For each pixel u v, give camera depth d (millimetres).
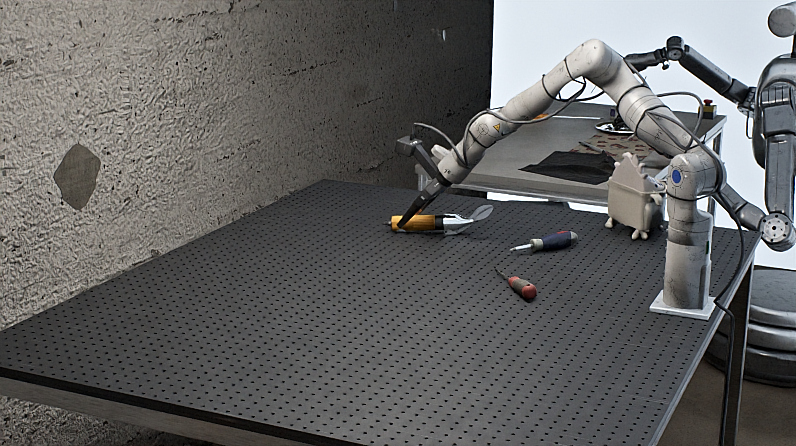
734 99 5048
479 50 5645
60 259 3078
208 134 3637
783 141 4073
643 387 2180
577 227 3181
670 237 2536
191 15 3461
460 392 2149
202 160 3625
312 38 4155
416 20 4961
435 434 1986
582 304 2603
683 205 2490
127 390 2141
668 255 2550
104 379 2187
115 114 3218
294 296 2632
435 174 3034
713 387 4369
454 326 2466
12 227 2902
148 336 2394
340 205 3368
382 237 3072
